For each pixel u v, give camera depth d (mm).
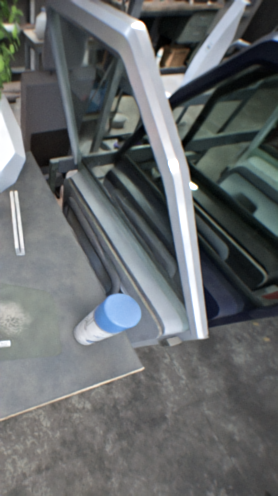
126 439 1052
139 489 960
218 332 1342
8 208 621
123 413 1107
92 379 396
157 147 322
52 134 1146
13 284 494
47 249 549
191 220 360
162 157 324
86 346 427
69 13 379
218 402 1144
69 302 475
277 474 1000
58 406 1115
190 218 357
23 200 640
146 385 1177
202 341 1310
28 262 526
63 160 874
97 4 323
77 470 987
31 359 411
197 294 436
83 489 955
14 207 575
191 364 1240
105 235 741
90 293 487
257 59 303
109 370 405
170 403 1136
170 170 323
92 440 1046
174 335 650
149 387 1172
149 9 2283
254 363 1252
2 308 458
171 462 1012
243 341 1317
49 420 1083
